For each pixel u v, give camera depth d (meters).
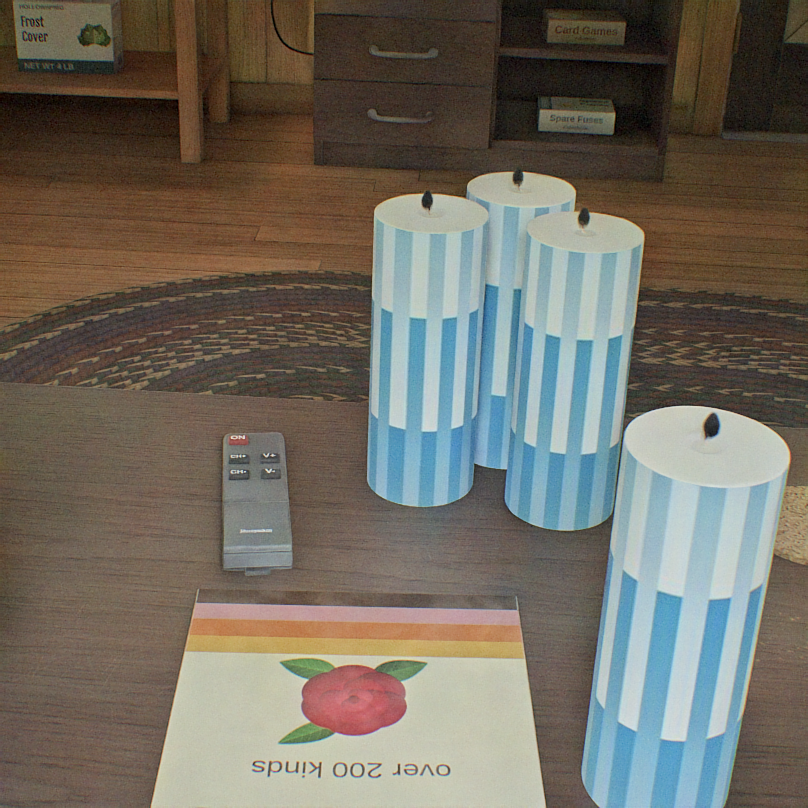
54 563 0.881
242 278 2.442
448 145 3.007
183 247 2.586
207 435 1.040
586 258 0.846
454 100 2.961
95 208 2.766
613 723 0.673
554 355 0.880
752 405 2.057
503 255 0.935
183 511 0.943
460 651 0.805
